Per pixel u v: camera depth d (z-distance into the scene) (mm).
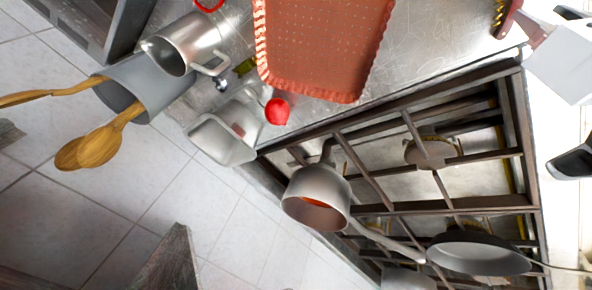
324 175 568
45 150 394
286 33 373
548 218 493
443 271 1080
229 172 676
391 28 320
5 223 341
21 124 381
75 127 433
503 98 355
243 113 524
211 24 398
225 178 659
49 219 376
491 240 544
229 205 645
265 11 359
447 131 497
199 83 533
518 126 348
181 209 542
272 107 455
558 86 182
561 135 354
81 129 439
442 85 353
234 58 447
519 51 294
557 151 375
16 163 365
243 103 535
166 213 514
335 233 901
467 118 490
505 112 369
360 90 392
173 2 399
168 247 480
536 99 327
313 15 339
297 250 809
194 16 385
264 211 740
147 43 363
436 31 305
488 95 415
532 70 199
